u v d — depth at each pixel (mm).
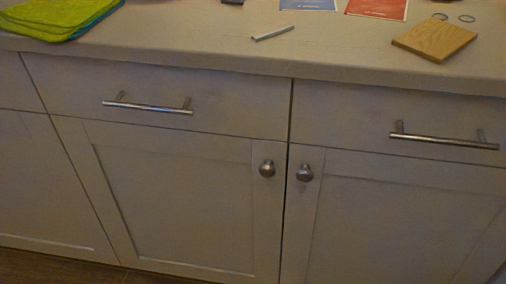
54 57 703
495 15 699
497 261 877
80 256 1239
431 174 733
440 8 721
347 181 798
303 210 876
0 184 1044
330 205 860
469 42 623
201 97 705
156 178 905
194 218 990
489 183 723
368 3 733
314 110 680
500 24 674
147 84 707
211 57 614
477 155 683
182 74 677
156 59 635
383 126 677
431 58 585
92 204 1017
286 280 1107
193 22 684
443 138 624
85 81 729
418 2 741
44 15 667
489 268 900
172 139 794
